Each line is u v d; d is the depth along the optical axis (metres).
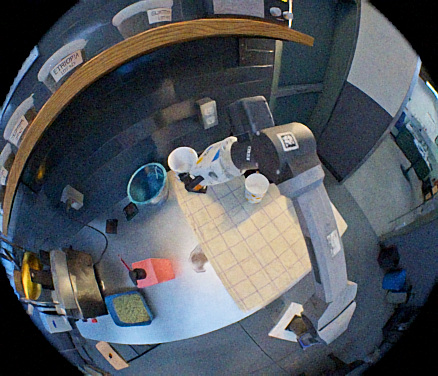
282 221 0.455
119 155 0.398
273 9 0.108
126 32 0.081
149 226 0.482
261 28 0.127
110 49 0.068
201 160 0.272
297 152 0.114
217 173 0.237
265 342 0.668
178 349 0.639
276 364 0.441
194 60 0.290
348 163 1.199
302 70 0.683
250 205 0.497
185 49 0.247
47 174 0.199
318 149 1.577
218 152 0.241
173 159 0.375
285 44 0.465
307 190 0.113
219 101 0.462
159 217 0.499
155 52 0.214
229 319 0.300
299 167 0.114
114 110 0.277
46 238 0.281
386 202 1.157
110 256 0.414
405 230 0.472
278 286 0.344
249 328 0.791
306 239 0.122
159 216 0.501
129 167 0.463
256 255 0.407
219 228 0.464
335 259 0.100
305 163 0.115
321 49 0.521
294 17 0.279
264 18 0.141
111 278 0.363
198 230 0.465
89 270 0.331
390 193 1.206
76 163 0.287
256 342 0.683
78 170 0.308
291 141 0.112
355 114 0.823
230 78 0.397
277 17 0.136
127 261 0.409
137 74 0.240
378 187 1.315
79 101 0.176
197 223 0.479
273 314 0.406
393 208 1.065
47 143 0.153
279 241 0.421
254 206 0.494
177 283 0.373
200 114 0.435
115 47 0.071
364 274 0.794
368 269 0.804
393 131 1.935
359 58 0.380
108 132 0.312
